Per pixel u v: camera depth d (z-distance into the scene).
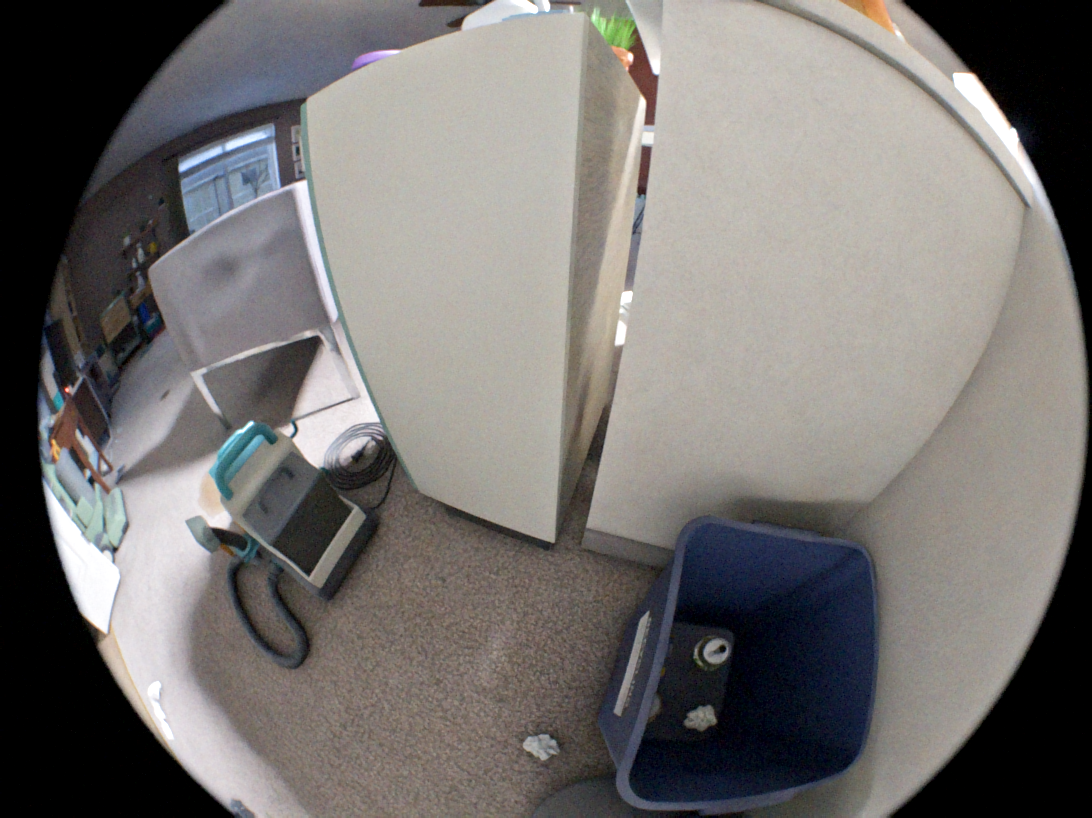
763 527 0.322
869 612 0.223
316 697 0.343
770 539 0.319
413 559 0.630
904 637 0.165
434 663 0.471
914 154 0.097
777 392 0.313
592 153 0.233
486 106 0.182
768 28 0.090
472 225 0.260
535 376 0.356
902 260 0.168
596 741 0.375
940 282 0.152
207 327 0.572
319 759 0.226
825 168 0.159
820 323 0.247
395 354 0.409
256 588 0.478
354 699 0.371
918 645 0.133
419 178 0.238
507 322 0.320
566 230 0.242
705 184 0.213
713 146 0.188
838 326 0.240
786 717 0.240
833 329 0.245
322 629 0.466
